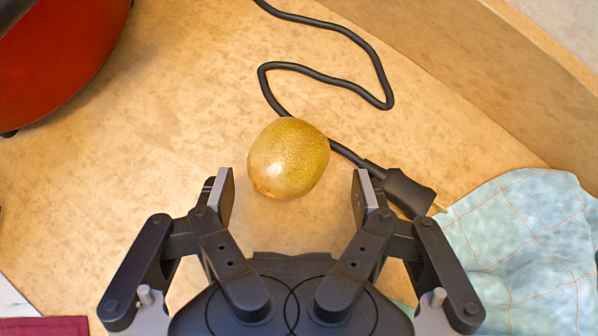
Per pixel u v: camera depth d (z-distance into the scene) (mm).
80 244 216
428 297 123
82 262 213
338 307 103
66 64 190
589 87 181
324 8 279
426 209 227
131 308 109
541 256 203
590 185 245
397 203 233
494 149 262
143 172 232
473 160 258
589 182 243
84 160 230
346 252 127
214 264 120
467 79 250
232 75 256
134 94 246
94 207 223
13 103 181
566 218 210
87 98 241
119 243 219
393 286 229
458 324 107
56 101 207
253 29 268
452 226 239
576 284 178
